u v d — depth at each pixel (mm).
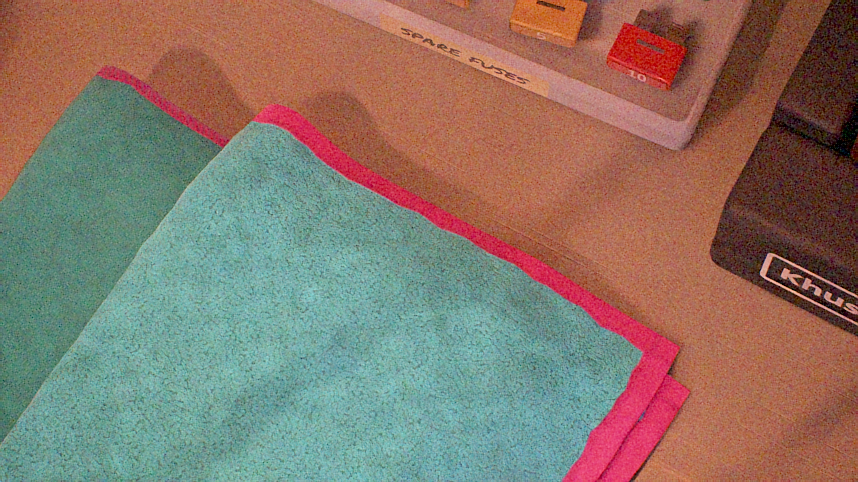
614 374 507
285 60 550
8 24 556
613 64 540
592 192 535
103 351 492
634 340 514
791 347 519
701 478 507
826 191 491
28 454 481
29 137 543
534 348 500
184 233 501
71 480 480
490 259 511
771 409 513
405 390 487
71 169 513
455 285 501
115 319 495
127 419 486
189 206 505
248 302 496
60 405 486
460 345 493
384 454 481
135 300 496
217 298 496
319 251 502
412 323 494
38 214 510
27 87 549
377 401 486
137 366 490
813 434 511
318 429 484
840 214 489
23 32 555
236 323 494
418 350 491
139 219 511
